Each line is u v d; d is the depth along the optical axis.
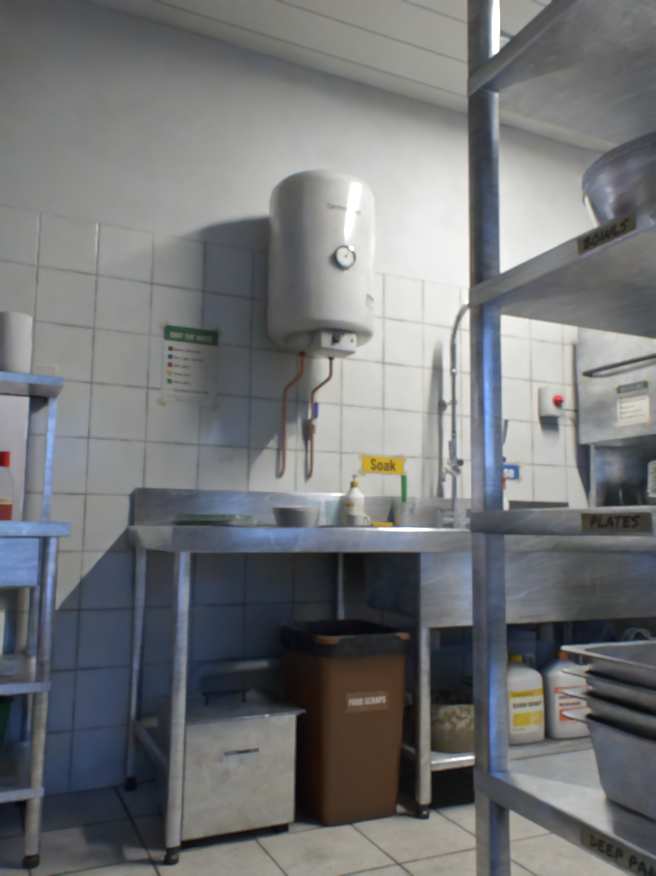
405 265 3.285
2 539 1.986
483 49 1.184
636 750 0.901
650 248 0.907
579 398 3.529
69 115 2.731
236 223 2.966
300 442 2.986
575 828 0.898
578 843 0.892
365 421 3.121
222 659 2.764
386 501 3.097
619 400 3.303
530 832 2.223
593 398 3.448
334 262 2.646
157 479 2.730
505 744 1.069
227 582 2.802
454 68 3.170
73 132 2.731
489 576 1.087
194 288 2.864
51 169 2.684
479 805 1.068
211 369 2.858
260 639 2.833
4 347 2.367
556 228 3.683
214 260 2.910
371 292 2.757
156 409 2.755
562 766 1.089
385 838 2.163
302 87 3.156
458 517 3.143
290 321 2.648
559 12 1.014
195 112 2.940
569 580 2.634
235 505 2.820
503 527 1.053
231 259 2.941
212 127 2.964
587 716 0.995
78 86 2.756
